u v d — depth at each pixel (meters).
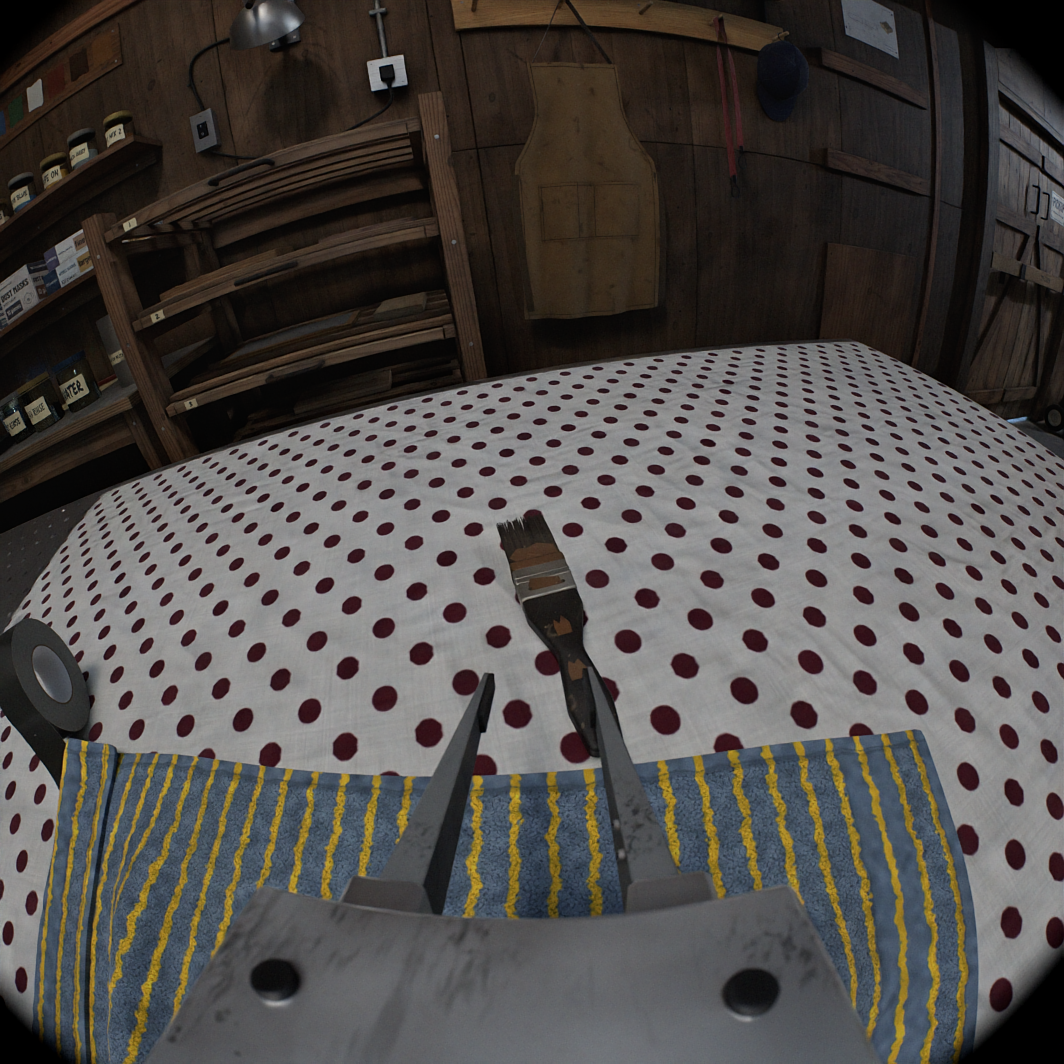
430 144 0.541
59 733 0.212
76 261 0.710
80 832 0.171
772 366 0.633
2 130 0.428
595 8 0.666
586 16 0.681
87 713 0.256
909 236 1.121
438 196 0.596
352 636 0.312
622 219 0.997
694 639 0.274
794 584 0.294
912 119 0.821
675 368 0.647
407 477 0.478
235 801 0.208
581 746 0.230
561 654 0.264
